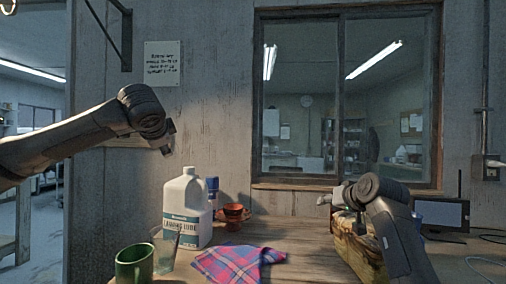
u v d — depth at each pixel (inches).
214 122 36.78
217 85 36.73
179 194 24.05
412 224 12.01
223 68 36.62
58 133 11.48
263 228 29.87
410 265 10.24
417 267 10.05
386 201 13.26
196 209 24.25
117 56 38.62
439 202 27.87
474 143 32.62
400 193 13.92
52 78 139.48
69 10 39.00
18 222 66.51
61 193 153.36
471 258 23.06
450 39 32.97
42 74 131.07
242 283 17.37
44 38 87.95
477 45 32.59
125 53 38.17
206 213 24.60
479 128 32.55
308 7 35.95
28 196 69.16
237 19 36.38
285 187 35.15
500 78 32.25
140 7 38.18
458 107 32.85
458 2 32.87
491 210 32.38
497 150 32.30
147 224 38.01
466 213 27.13
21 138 10.97
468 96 32.71
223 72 36.62
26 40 90.07
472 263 22.10
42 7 43.74
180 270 20.09
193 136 37.16
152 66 37.79
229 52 36.52
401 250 10.93
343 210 21.49
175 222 24.19
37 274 62.86
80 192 39.34
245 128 36.23
